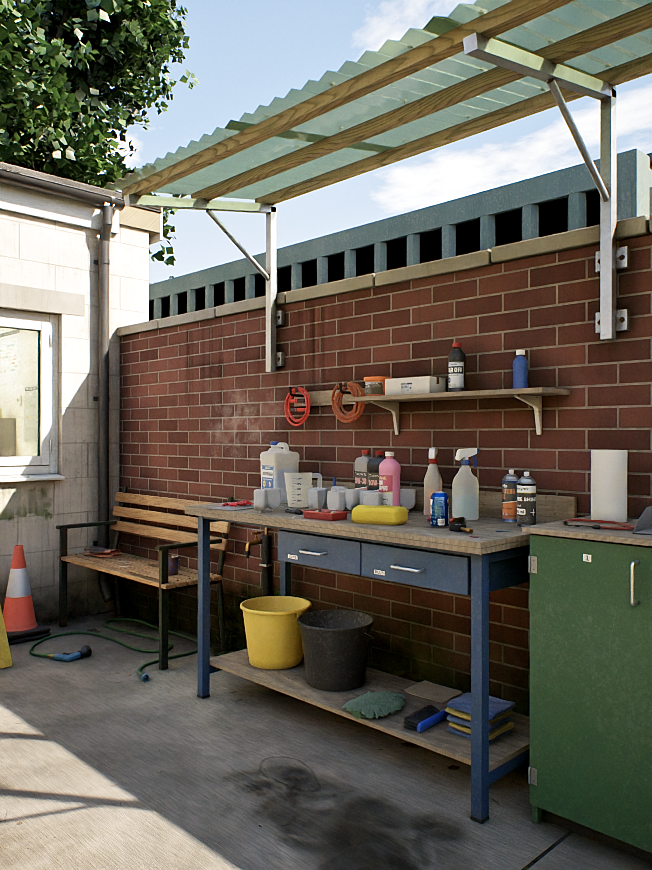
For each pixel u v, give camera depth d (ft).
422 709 8.482
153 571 12.996
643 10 6.346
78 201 15.299
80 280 15.432
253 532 12.314
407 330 10.250
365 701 8.751
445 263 9.684
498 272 9.199
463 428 9.571
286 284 18.002
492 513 9.138
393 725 8.334
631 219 7.917
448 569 7.490
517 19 5.954
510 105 8.739
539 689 7.112
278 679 9.901
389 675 10.072
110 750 8.871
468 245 14.174
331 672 9.389
